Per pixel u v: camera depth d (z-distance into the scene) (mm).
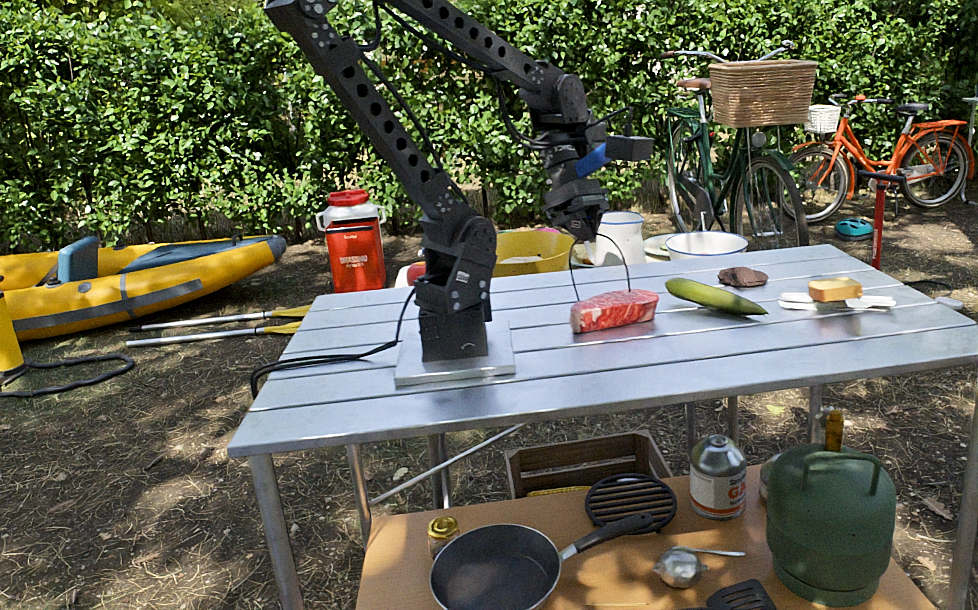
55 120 4039
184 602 1531
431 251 932
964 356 853
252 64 4299
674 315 1036
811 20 4569
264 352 2892
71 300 3080
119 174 4589
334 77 741
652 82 4952
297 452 2125
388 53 4478
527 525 1276
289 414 809
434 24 836
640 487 1341
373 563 1199
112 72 4173
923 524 1642
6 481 2027
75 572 1639
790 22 4551
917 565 1515
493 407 799
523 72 948
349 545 1698
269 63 4698
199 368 2770
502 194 4651
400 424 773
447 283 871
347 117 4377
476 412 790
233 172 4375
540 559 1170
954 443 1958
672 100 4539
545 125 1078
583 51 4502
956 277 3264
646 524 1155
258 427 783
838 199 4297
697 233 1561
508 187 4575
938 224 4158
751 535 1213
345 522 1787
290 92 4227
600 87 4772
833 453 979
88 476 2045
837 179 5613
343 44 732
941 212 4410
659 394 806
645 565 1158
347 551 1677
